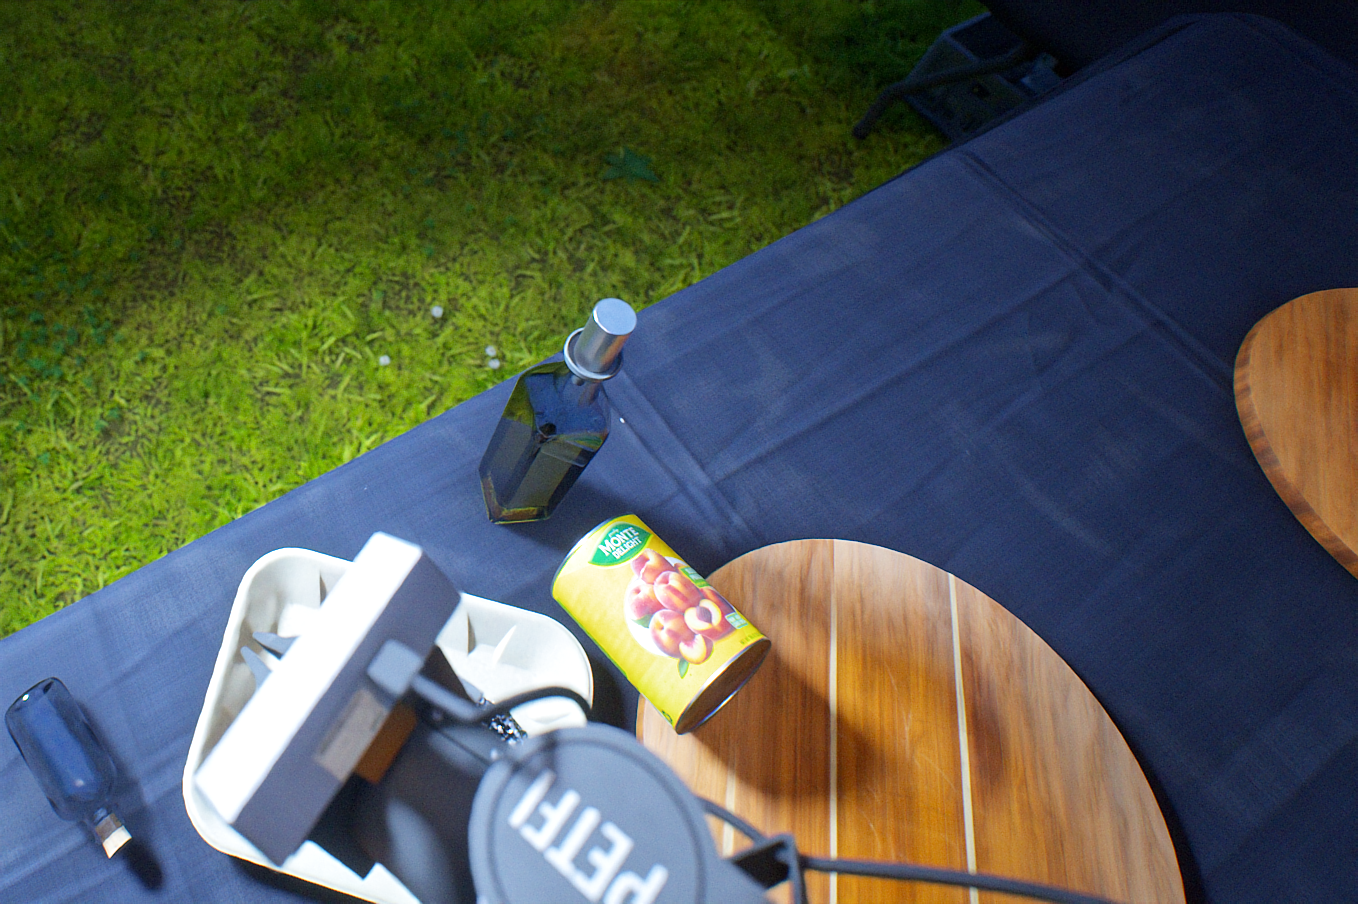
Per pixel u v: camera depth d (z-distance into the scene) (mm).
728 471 666
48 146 1806
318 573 609
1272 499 654
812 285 756
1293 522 645
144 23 1992
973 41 1839
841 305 745
